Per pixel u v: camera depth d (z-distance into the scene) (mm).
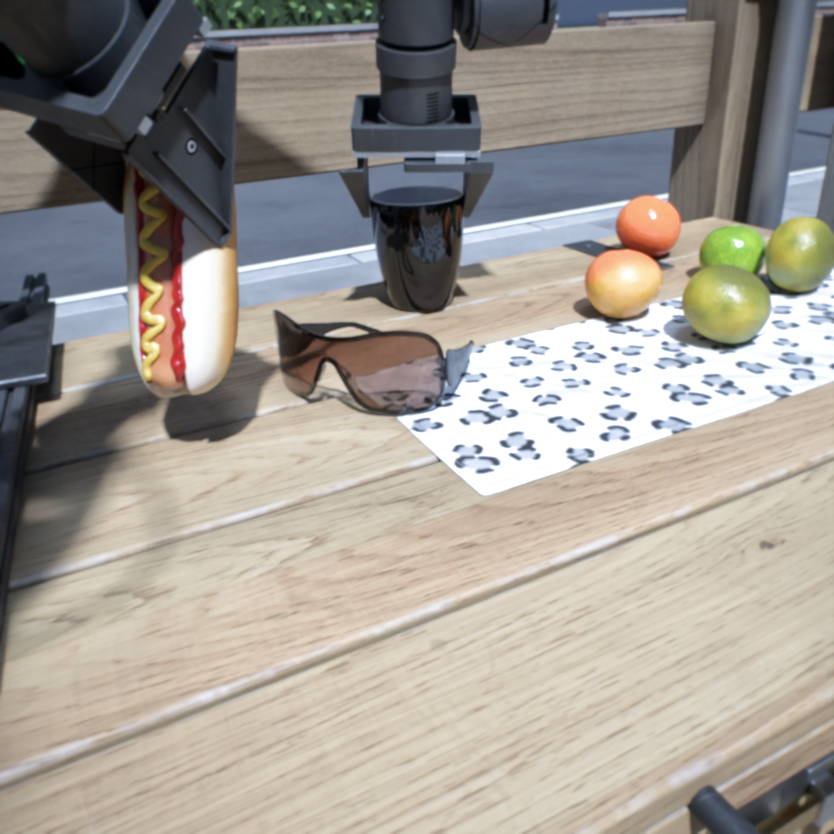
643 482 429
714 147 1000
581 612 337
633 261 631
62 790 268
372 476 451
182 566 380
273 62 732
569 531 391
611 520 398
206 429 519
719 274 573
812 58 1048
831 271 684
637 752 272
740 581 351
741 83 962
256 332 676
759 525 388
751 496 412
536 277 784
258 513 423
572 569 364
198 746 283
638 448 463
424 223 652
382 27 554
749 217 1008
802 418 488
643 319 658
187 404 549
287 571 373
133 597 360
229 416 528
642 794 257
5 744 287
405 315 699
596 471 442
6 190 670
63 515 426
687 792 266
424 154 597
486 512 410
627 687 298
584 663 310
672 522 402
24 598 363
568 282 769
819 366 555
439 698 298
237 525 410
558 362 584
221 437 501
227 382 581
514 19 549
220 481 451
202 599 357
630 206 803
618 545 388
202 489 444
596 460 453
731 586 348
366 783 265
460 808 255
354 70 769
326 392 556
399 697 299
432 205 647
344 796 261
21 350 585
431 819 252
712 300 567
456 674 308
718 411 500
